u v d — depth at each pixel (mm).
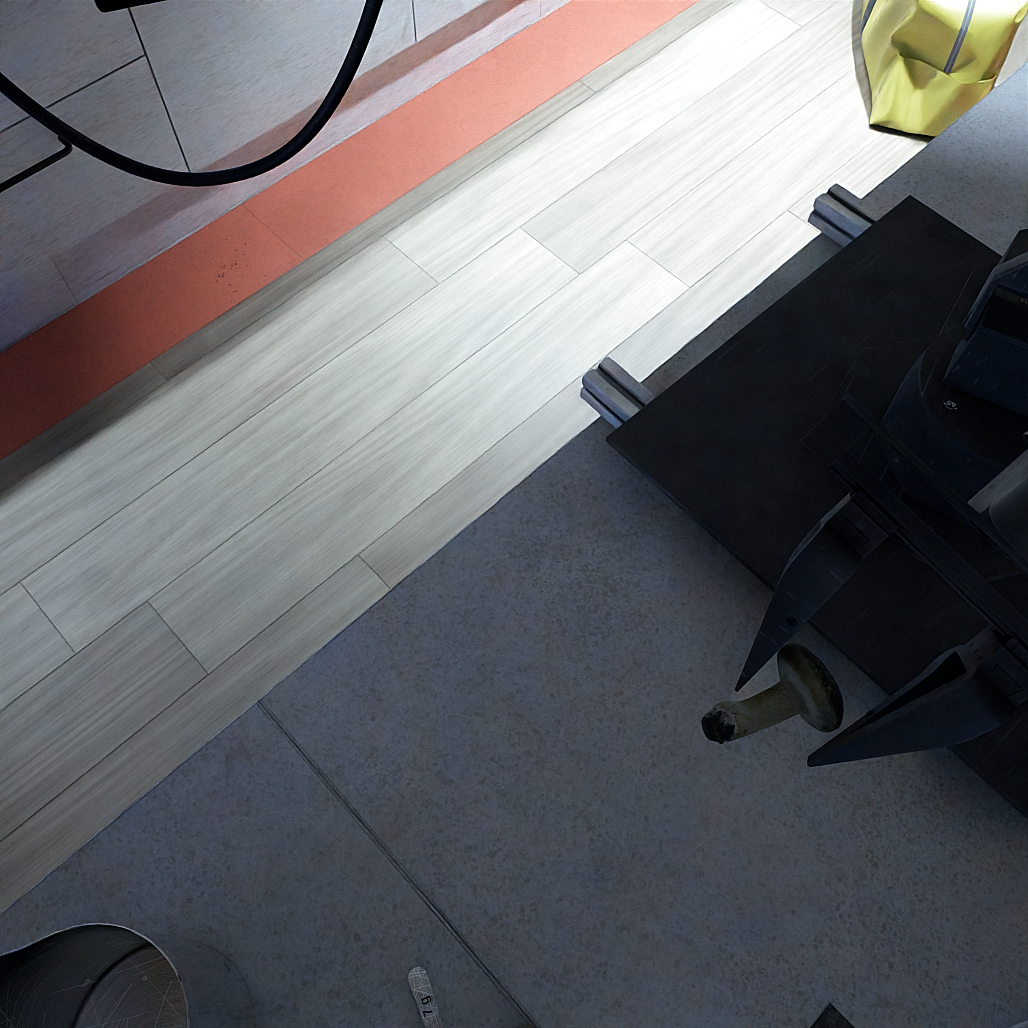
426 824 629
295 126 2079
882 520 353
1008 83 971
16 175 1625
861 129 2235
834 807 635
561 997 582
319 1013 577
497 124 2236
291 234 2072
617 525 733
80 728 1565
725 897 609
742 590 708
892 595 667
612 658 683
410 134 2219
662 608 701
